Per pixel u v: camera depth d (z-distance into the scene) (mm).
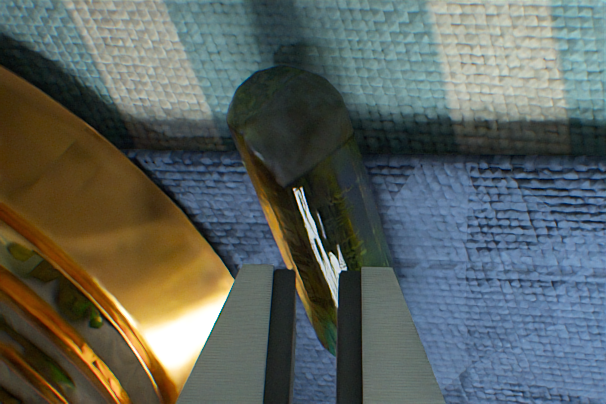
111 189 140
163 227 143
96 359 144
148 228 142
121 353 148
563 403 151
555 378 148
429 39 120
